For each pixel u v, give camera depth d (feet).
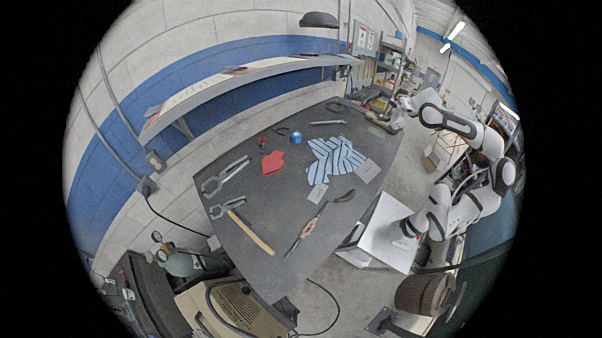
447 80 9.065
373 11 1.907
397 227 1.681
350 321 1.998
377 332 1.353
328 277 3.153
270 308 1.704
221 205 1.717
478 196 0.402
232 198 1.788
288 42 1.780
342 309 2.367
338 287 2.899
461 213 0.580
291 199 1.769
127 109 0.646
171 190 1.877
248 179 1.982
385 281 2.704
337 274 3.183
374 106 6.089
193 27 0.681
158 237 1.016
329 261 3.482
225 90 0.977
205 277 1.495
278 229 1.525
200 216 2.851
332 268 3.328
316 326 2.042
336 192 1.803
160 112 0.752
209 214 1.624
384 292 2.444
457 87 7.801
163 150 1.444
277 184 1.917
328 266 3.382
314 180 1.925
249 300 1.624
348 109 3.197
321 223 1.552
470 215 0.461
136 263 1.040
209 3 0.507
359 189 1.809
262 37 1.444
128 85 0.489
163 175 1.618
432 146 6.644
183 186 2.077
